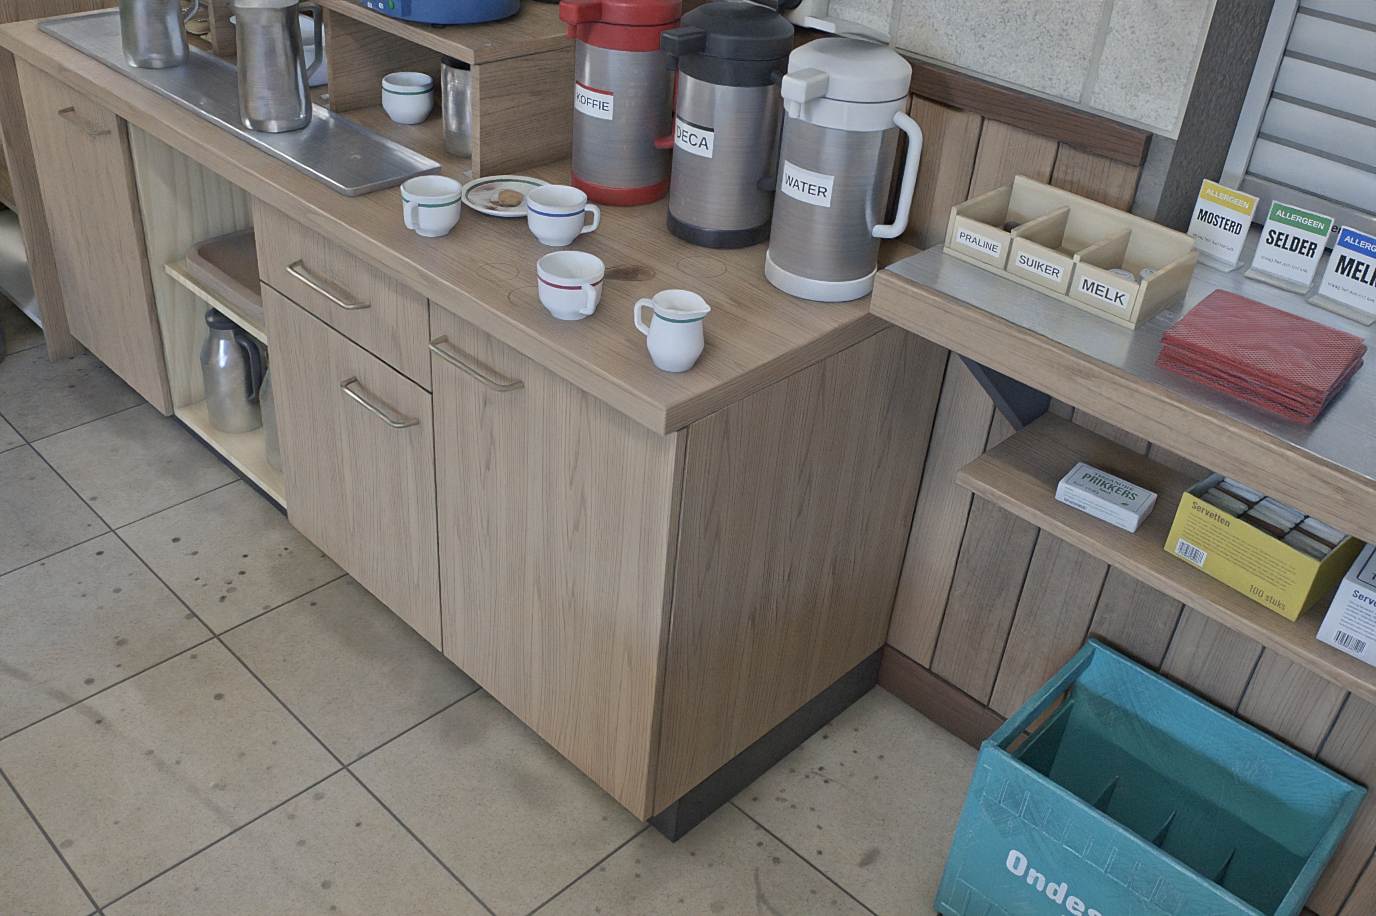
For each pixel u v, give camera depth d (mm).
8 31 2364
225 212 2421
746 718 1847
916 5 1665
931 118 1703
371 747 1969
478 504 1763
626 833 1864
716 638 1671
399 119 2052
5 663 2057
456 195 1662
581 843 1843
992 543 1891
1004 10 1579
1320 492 1171
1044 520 1522
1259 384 1247
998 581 1908
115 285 2480
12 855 1742
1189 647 1708
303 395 2040
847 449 1709
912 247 1779
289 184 1809
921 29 1673
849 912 1773
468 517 1797
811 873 1827
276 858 1777
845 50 1486
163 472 2547
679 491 1454
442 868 1786
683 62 1619
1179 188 1560
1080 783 1886
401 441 1858
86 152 2346
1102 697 1800
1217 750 1695
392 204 1773
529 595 1753
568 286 1469
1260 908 1737
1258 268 1536
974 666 2005
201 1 2581
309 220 1769
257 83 1931
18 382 2795
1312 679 1593
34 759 1891
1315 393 1215
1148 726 1761
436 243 1672
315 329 1928
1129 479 1603
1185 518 1441
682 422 1394
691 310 1427
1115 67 1503
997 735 1611
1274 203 1493
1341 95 1538
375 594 2115
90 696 2014
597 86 1735
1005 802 1608
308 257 1862
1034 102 1575
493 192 1818
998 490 1559
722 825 1890
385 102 2041
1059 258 1410
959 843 1693
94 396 2769
